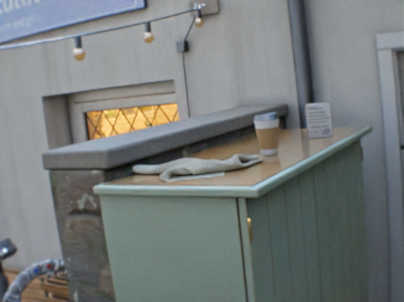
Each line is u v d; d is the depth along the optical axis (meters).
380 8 2.033
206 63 2.461
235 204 1.134
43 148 3.085
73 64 2.863
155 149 1.497
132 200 1.270
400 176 2.093
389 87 2.057
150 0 2.553
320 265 1.503
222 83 2.438
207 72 2.466
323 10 2.150
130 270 1.313
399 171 2.092
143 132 1.671
